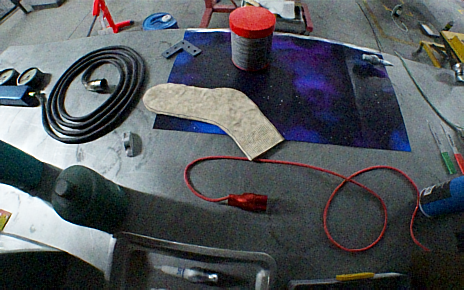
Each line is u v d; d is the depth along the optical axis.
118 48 0.444
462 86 0.395
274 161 0.319
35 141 0.348
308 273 0.251
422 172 0.303
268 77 0.393
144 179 0.314
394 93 0.379
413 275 0.223
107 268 0.229
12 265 0.178
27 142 0.348
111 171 0.320
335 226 0.277
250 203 0.275
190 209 0.295
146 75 0.406
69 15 2.217
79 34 1.971
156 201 0.300
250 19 0.326
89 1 2.340
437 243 0.249
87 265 0.254
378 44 1.780
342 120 0.351
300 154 0.327
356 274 0.215
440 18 2.121
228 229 0.282
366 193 0.295
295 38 0.431
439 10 2.219
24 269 0.190
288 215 0.288
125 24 1.918
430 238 0.253
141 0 2.182
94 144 0.342
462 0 2.380
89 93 0.394
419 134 0.337
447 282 0.178
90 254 0.262
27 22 2.252
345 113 0.357
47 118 0.362
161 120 0.358
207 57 0.420
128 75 0.398
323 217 0.282
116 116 0.355
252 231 0.280
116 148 0.338
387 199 0.288
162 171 0.320
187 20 1.913
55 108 0.382
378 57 0.421
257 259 0.238
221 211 0.293
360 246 0.261
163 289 0.232
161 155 0.331
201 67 0.408
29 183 0.289
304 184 0.306
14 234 0.263
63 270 0.246
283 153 0.328
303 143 0.335
